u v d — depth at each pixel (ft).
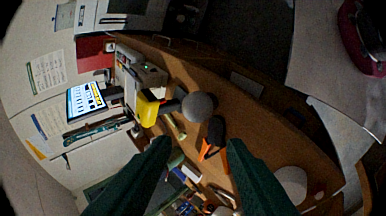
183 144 1.674
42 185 1.694
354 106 0.340
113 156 6.180
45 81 1.819
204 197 1.807
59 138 2.981
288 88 2.914
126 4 2.503
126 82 1.411
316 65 0.519
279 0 2.007
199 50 2.150
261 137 0.925
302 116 1.512
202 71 1.118
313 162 0.632
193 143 1.525
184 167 1.709
